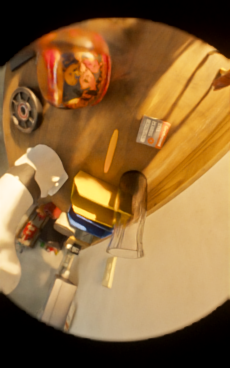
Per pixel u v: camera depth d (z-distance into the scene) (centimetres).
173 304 9.8
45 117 23.7
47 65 7.7
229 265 7.6
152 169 28.6
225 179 14.3
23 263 156.7
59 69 8.1
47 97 11.8
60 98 11.5
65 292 38.9
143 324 10.0
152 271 17.8
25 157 25.5
